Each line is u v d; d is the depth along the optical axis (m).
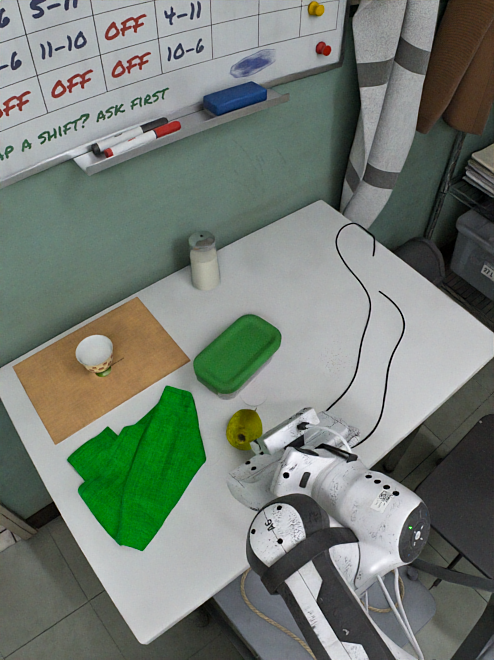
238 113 0.807
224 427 0.861
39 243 0.797
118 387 0.893
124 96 0.709
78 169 0.757
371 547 0.531
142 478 0.769
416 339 1.003
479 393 1.789
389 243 1.733
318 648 0.405
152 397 0.889
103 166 0.703
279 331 0.914
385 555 0.518
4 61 0.553
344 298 1.061
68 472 0.790
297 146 1.077
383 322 1.026
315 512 0.497
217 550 0.731
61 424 0.839
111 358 0.870
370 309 1.041
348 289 1.078
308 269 1.109
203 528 0.750
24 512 1.292
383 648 0.384
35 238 0.785
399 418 0.890
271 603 0.925
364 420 0.884
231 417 0.874
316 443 0.705
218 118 0.786
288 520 0.489
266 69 0.854
